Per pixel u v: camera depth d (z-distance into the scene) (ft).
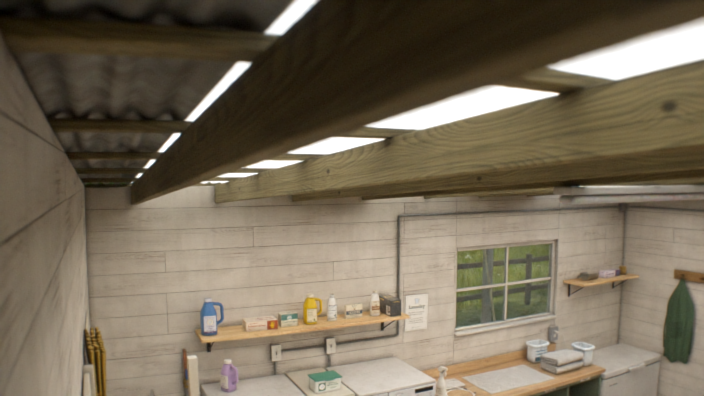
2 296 1.687
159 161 5.598
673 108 2.344
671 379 15.708
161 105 3.590
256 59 2.158
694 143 2.250
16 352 1.872
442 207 14.386
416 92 1.108
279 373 12.633
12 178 1.985
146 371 11.338
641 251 16.976
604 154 2.734
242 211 12.142
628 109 2.583
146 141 5.590
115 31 1.864
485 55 0.893
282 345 12.643
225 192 10.870
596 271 17.101
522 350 15.741
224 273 12.015
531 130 3.232
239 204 12.108
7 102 1.847
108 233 10.946
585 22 0.696
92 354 6.824
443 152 4.083
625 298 17.543
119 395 11.097
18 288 2.036
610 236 17.336
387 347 13.840
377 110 1.296
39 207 2.882
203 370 11.879
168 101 3.606
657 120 2.429
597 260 17.098
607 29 0.694
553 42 0.763
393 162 4.770
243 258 12.186
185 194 11.598
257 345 12.387
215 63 2.651
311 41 1.610
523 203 15.593
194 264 11.727
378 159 5.019
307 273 12.847
